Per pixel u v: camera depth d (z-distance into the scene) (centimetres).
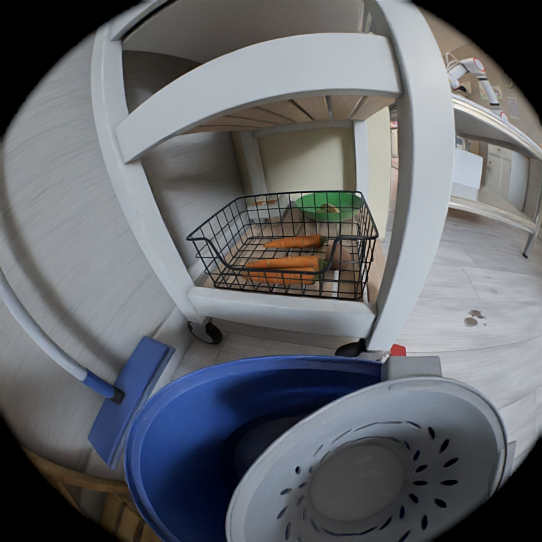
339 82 8.3
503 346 23.6
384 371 11.9
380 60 5.6
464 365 27.1
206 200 53.2
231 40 15.6
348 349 31.6
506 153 49.6
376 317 23.4
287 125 46.9
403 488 7.8
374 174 55.0
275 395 21.1
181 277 32.1
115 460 11.9
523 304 27.0
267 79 9.3
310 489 11.6
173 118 12.7
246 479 6.7
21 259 8.7
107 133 13.1
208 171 51.6
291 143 56.3
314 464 12.4
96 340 23.2
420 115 7.3
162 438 12.9
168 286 31.8
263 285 35.1
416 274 16.4
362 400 10.2
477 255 53.9
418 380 9.8
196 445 17.1
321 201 59.4
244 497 5.8
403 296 18.7
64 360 12.6
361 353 29.2
